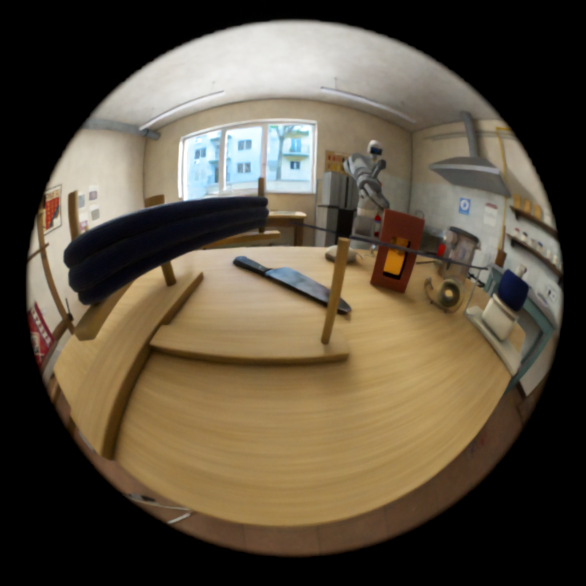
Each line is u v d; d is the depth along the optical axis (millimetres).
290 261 411
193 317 207
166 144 1346
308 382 137
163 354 141
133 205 1574
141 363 114
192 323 196
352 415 104
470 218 1051
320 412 109
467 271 303
